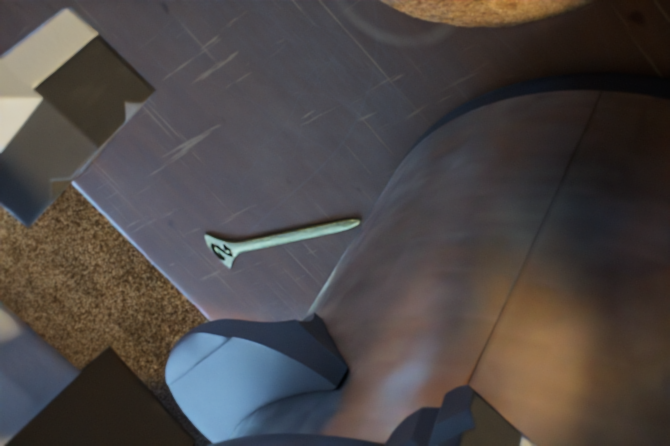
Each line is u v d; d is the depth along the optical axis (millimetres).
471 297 309
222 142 532
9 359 79
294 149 510
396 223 369
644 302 295
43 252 1569
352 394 299
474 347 293
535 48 401
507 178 348
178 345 337
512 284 307
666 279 300
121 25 505
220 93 506
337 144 493
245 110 507
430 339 302
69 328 1702
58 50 114
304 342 309
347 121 479
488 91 427
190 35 487
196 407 359
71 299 1627
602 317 291
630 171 332
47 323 1734
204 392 348
